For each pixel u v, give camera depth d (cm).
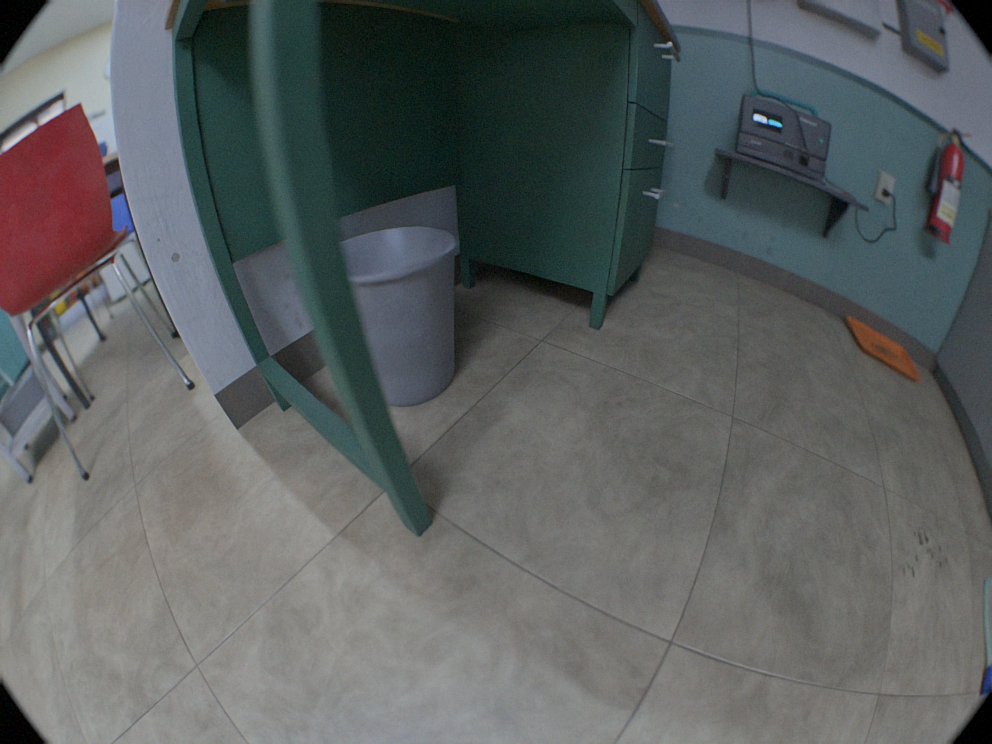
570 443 55.0
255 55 9.4
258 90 11.0
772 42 51.9
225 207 36.8
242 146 34.2
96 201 30.5
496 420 59.4
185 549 34.8
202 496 43.3
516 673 28.3
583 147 57.2
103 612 18.7
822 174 62.2
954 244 36.5
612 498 46.6
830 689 15.1
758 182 92.4
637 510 44.6
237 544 37.9
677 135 101.7
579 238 70.3
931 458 37.2
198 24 15.1
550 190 67.3
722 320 86.9
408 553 40.4
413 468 51.5
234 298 44.1
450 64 56.5
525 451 54.0
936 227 38.7
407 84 51.8
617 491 47.4
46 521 23.5
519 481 49.6
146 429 53.9
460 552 40.8
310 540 40.5
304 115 12.7
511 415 60.3
